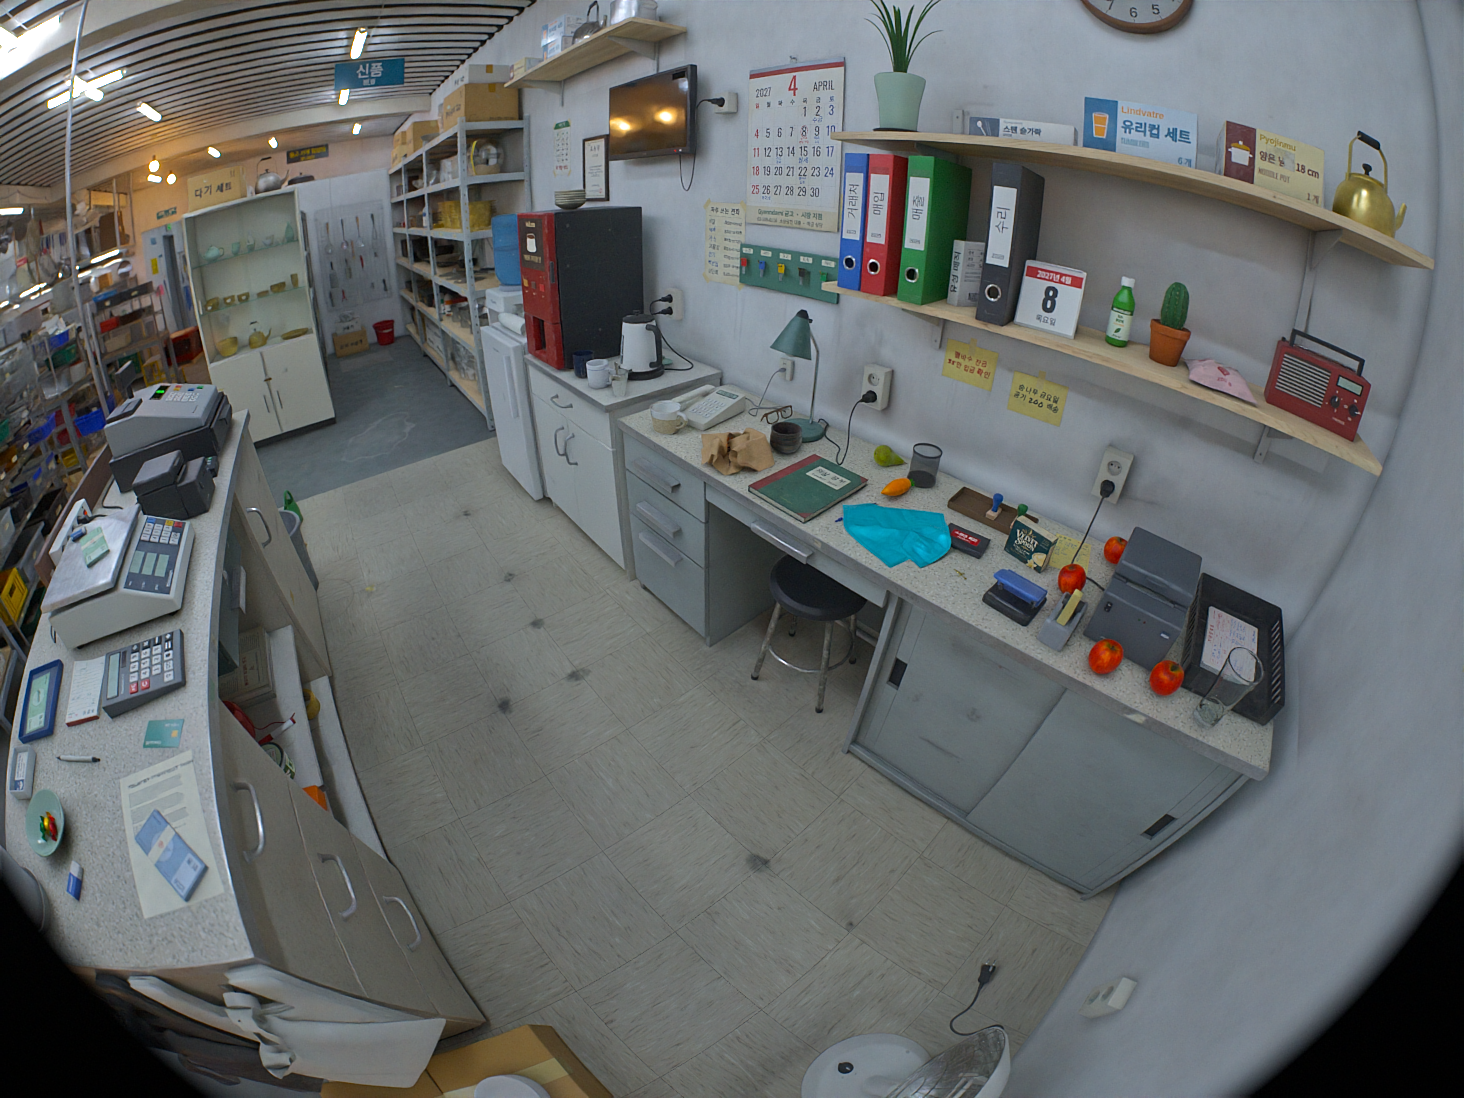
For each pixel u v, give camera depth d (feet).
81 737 0.754
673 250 6.740
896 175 3.351
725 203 5.797
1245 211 2.148
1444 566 0.643
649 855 3.428
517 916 2.704
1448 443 0.803
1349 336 1.714
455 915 2.566
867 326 4.886
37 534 3.402
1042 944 2.218
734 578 5.616
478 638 5.614
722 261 6.111
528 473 8.044
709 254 6.243
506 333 7.742
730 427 5.477
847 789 4.056
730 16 4.832
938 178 3.153
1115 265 3.032
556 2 7.257
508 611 6.094
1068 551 3.508
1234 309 2.412
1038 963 2.058
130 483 2.663
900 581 3.338
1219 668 2.129
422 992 1.343
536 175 9.244
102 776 0.687
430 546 7.115
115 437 2.503
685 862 3.386
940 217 3.327
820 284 5.102
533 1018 1.848
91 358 2.643
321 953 0.908
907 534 3.769
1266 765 1.409
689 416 5.497
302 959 0.756
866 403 4.979
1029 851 2.928
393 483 8.629
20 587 2.432
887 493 4.194
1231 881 1.128
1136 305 2.992
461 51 10.160
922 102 3.736
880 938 2.634
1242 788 1.758
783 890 3.138
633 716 4.840
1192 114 1.832
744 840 3.601
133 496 2.618
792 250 5.273
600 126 7.226
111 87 3.419
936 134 2.997
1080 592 2.781
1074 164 2.764
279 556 4.232
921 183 3.172
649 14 5.183
